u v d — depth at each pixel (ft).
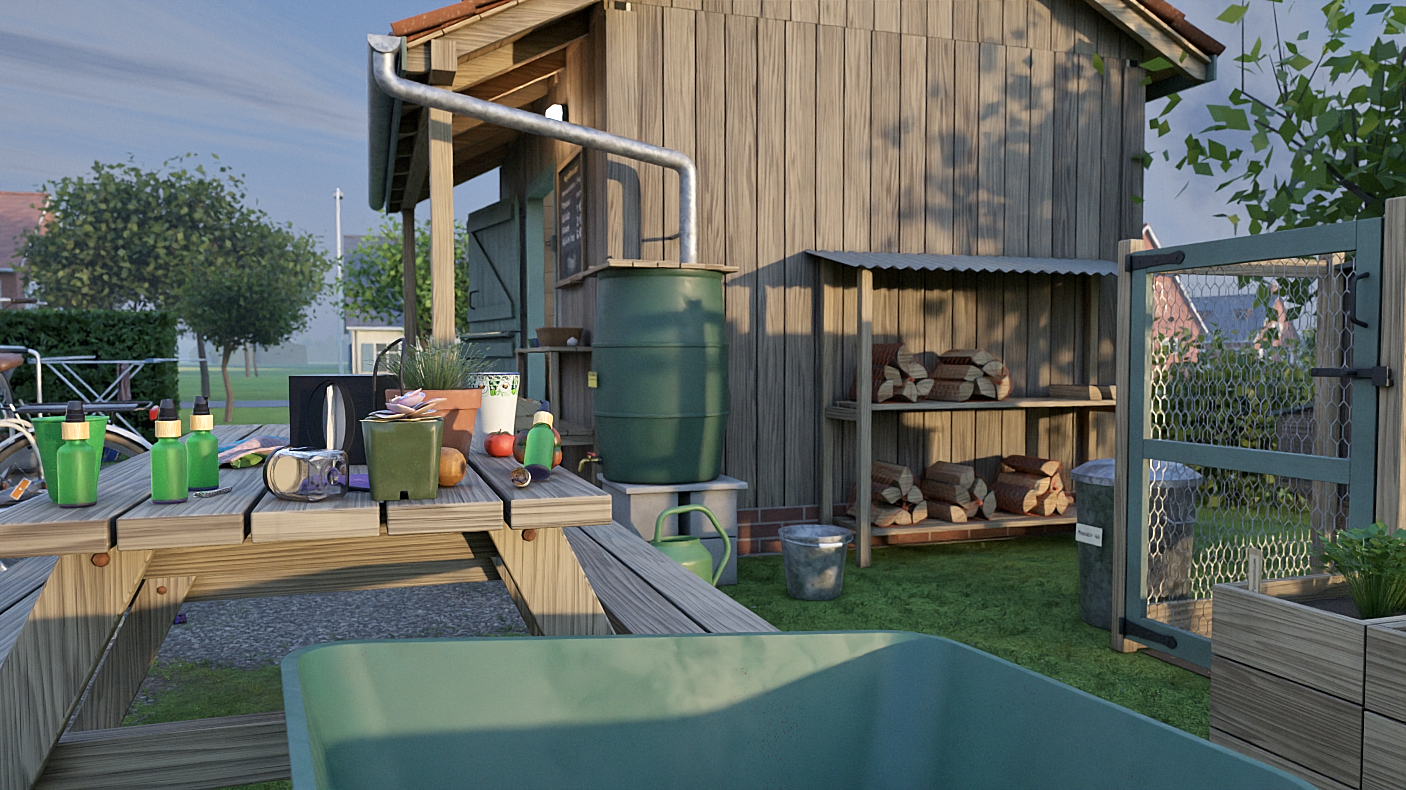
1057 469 17.209
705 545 13.231
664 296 12.881
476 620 11.596
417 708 3.453
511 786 3.502
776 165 15.323
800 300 15.545
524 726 3.585
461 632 11.089
